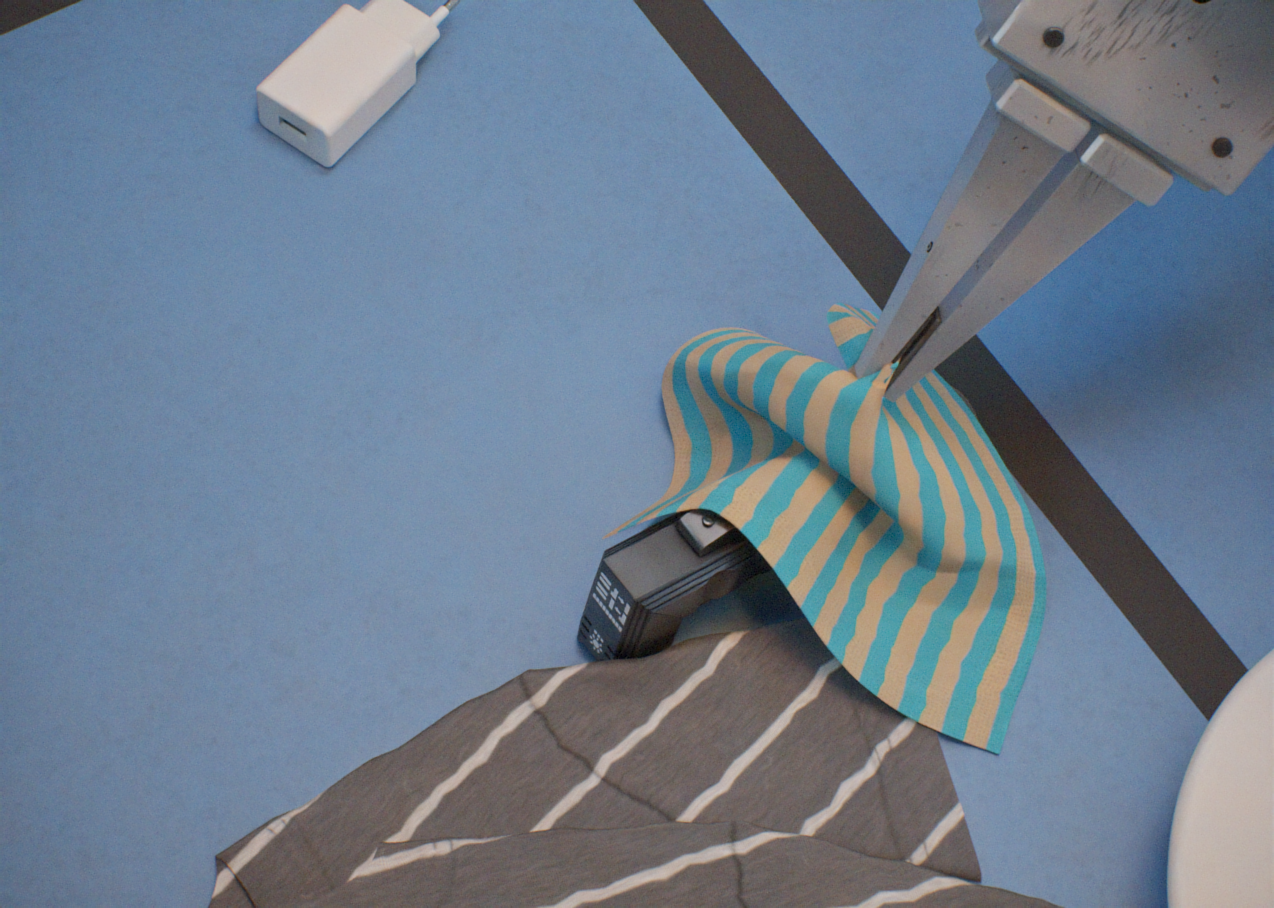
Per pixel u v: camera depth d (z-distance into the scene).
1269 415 0.890
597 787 0.797
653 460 0.864
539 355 0.883
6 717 0.801
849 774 0.805
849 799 0.800
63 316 0.879
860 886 0.782
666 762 0.803
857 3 0.973
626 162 0.928
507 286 0.897
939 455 0.816
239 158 0.918
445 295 0.893
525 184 0.920
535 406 0.872
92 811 0.787
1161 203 0.934
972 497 0.820
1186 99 0.731
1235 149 0.740
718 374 0.830
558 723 0.804
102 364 0.870
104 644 0.816
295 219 0.905
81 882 0.775
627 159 0.928
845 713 0.816
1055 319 0.904
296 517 0.844
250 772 0.797
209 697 0.809
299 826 0.784
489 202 0.915
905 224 0.921
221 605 0.826
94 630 0.819
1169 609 0.847
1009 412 0.883
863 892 0.781
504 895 0.772
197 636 0.820
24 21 0.943
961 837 0.796
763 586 0.842
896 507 0.805
